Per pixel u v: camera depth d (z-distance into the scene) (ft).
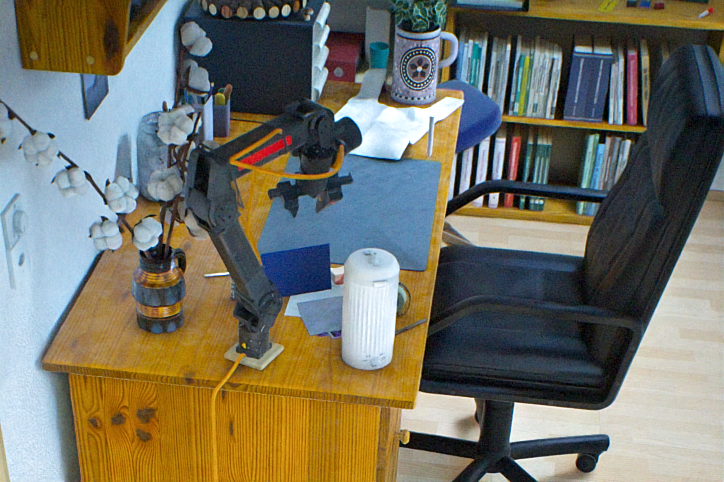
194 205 7.292
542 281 10.090
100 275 8.963
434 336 9.404
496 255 10.312
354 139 7.704
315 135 7.475
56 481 8.988
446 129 11.010
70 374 8.266
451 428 11.756
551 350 9.266
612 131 14.339
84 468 8.757
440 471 11.255
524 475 10.544
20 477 8.218
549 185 10.260
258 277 7.771
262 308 7.911
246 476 8.571
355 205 9.845
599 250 9.493
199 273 9.009
